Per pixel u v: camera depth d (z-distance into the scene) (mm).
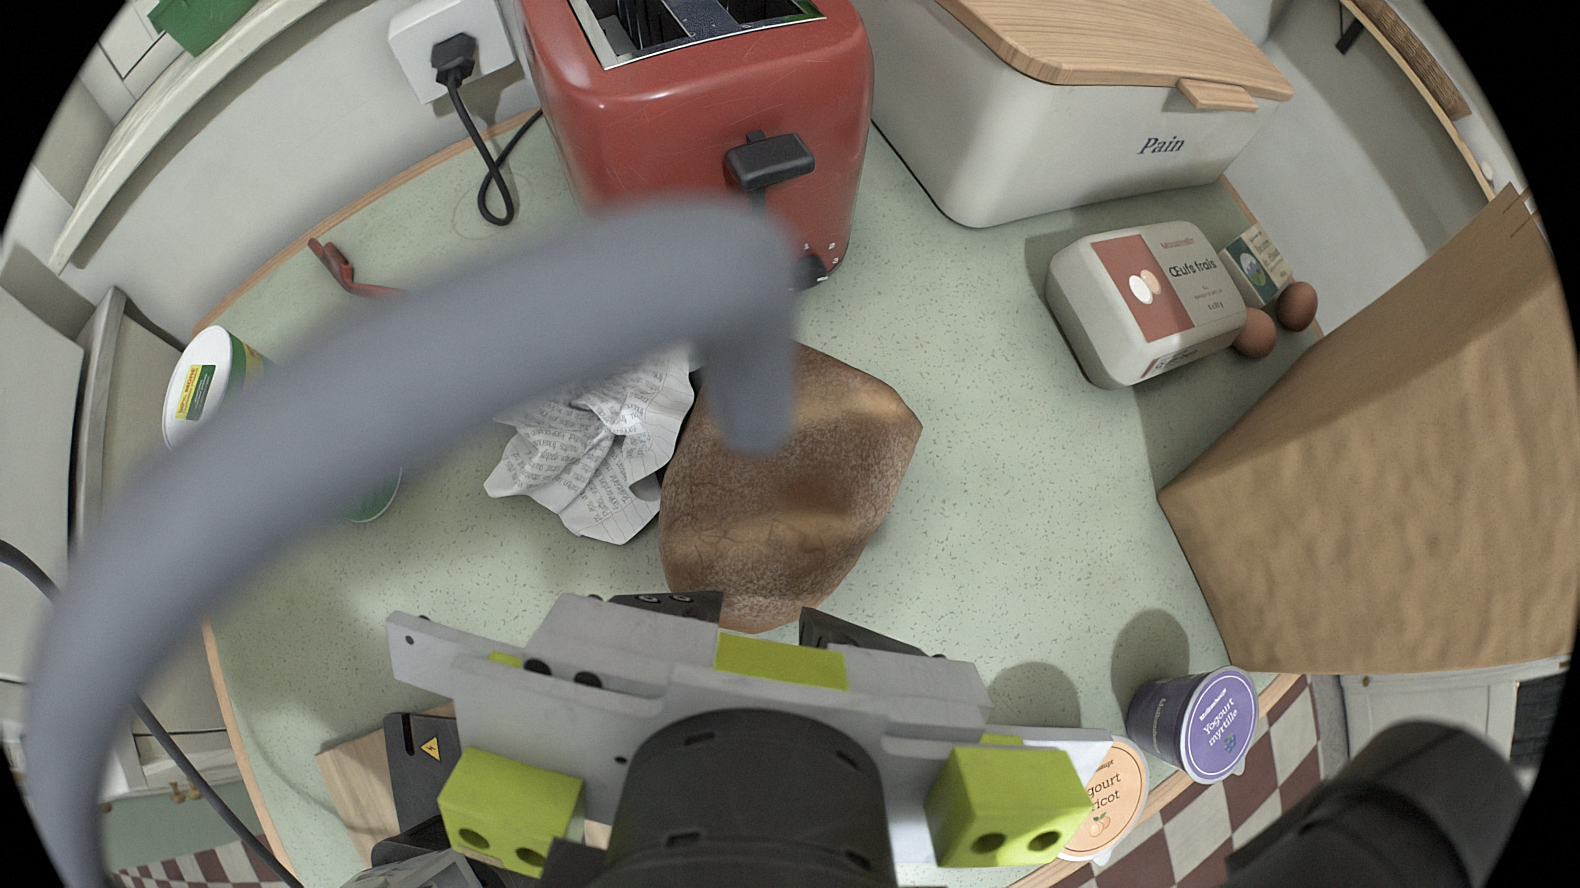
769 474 275
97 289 235
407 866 203
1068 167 346
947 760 117
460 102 289
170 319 360
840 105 231
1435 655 138
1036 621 343
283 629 324
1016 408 374
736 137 227
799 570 280
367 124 356
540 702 114
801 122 232
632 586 342
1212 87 253
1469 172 227
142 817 420
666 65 200
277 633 323
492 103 418
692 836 84
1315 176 635
